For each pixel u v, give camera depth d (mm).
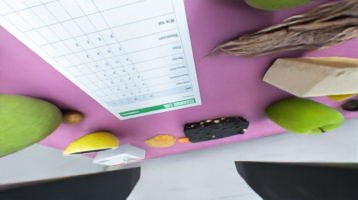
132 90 130
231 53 101
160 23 85
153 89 132
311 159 221
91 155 265
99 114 158
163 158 325
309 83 92
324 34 85
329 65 85
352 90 102
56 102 134
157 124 193
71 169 273
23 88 115
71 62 99
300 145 249
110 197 51
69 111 136
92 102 140
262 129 255
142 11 79
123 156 225
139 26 85
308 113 134
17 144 86
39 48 89
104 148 168
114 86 123
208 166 268
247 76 134
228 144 303
